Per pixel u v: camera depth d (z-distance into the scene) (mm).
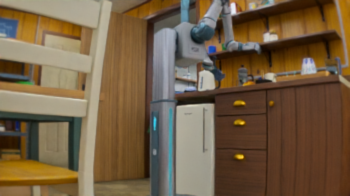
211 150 2198
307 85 1720
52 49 664
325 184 1558
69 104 712
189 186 2313
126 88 3512
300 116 1738
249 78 2629
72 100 718
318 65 2173
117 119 3400
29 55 617
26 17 3880
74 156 1181
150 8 3773
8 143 3583
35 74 3972
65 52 693
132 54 3605
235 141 2072
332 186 1522
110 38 3427
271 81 1975
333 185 1518
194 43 1896
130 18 3626
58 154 4137
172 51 1859
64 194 2404
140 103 3618
